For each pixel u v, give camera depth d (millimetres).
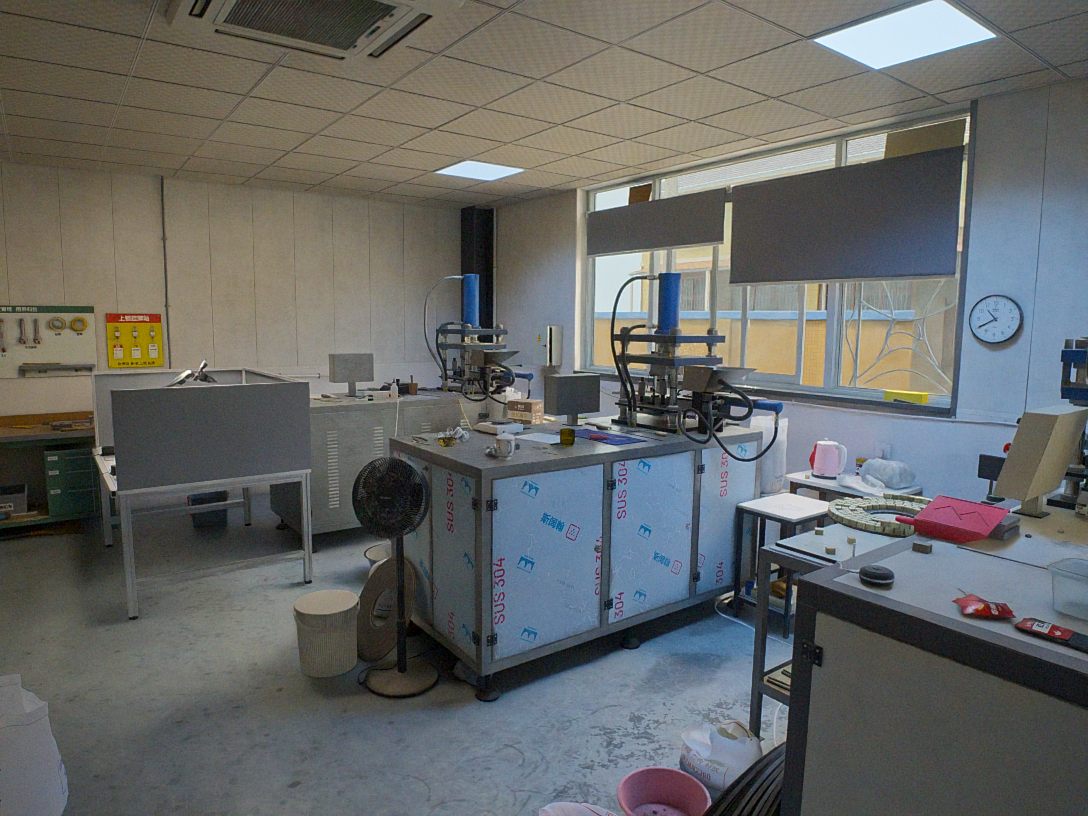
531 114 4255
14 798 2144
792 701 1754
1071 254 3455
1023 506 2309
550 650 3306
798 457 4847
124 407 3784
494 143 4966
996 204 3723
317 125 4512
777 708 3092
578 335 6798
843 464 4276
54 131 4589
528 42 3141
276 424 4297
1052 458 2204
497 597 3089
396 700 3150
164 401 3903
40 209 5584
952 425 3993
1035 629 1386
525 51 3248
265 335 6768
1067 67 3248
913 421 4177
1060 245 3492
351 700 3142
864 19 2812
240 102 4007
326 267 7052
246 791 2503
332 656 3340
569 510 3284
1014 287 3681
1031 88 3541
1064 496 2394
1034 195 3571
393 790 2531
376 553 4860
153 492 3930
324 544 5351
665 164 5560
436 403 5607
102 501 5125
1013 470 2202
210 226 6369
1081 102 3366
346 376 5654
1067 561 1836
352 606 3390
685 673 3425
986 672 1370
